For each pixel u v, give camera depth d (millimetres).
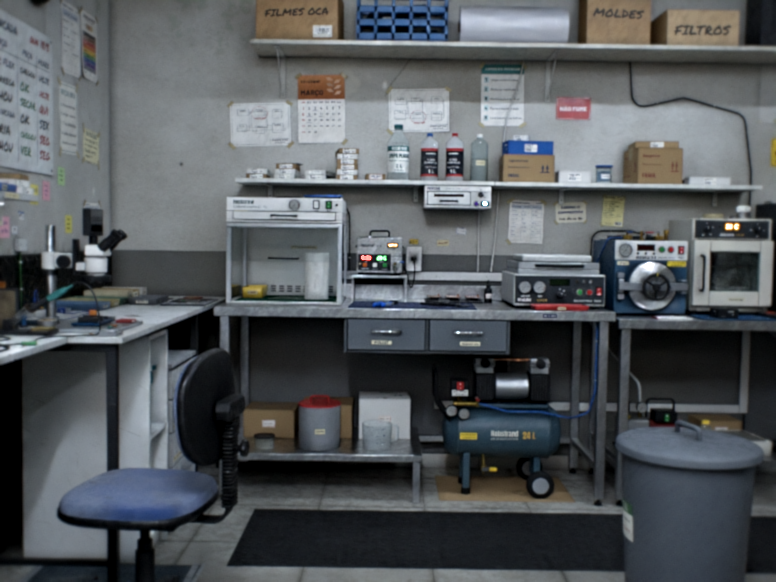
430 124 4269
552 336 4331
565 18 4006
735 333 4330
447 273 4301
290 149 4277
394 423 4055
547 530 3428
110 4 4236
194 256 4308
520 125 4269
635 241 3834
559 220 4296
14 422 3204
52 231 2767
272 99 4263
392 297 4287
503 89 4259
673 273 3842
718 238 3928
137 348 2987
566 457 4358
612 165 4138
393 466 4361
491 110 4264
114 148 4277
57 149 3595
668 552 2449
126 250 4306
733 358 4337
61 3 3611
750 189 4053
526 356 4336
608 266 3953
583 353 4336
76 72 3792
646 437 2576
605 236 4302
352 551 3168
